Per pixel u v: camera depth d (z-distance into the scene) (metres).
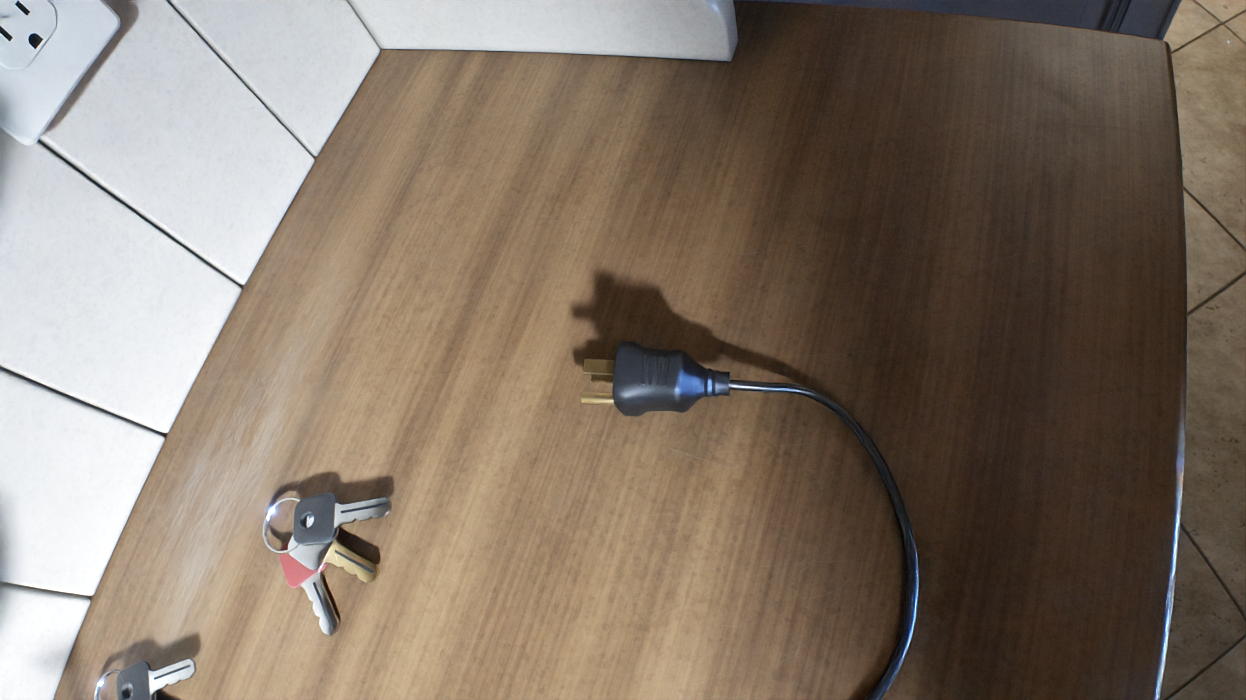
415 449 0.301
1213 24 1.232
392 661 0.264
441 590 0.271
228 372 0.348
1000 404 0.246
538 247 0.330
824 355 0.271
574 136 0.354
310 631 0.277
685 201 0.319
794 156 0.314
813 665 0.227
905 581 0.230
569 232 0.329
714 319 0.290
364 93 0.415
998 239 0.272
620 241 0.319
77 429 0.292
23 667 0.276
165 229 0.317
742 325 0.286
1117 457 0.227
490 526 0.277
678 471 0.267
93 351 0.293
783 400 0.268
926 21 0.329
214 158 0.333
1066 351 0.247
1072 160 0.278
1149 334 0.241
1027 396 0.245
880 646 0.224
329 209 0.379
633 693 0.237
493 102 0.381
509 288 0.324
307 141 0.389
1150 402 0.231
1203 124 1.151
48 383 0.275
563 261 0.323
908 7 0.760
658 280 0.305
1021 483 0.233
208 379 0.350
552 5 0.350
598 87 0.365
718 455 0.265
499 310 0.320
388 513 0.284
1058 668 0.206
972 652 0.215
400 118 0.396
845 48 0.334
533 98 0.374
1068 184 0.274
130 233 0.299
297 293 0.359
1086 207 0.268
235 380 0.345
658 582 0.251
